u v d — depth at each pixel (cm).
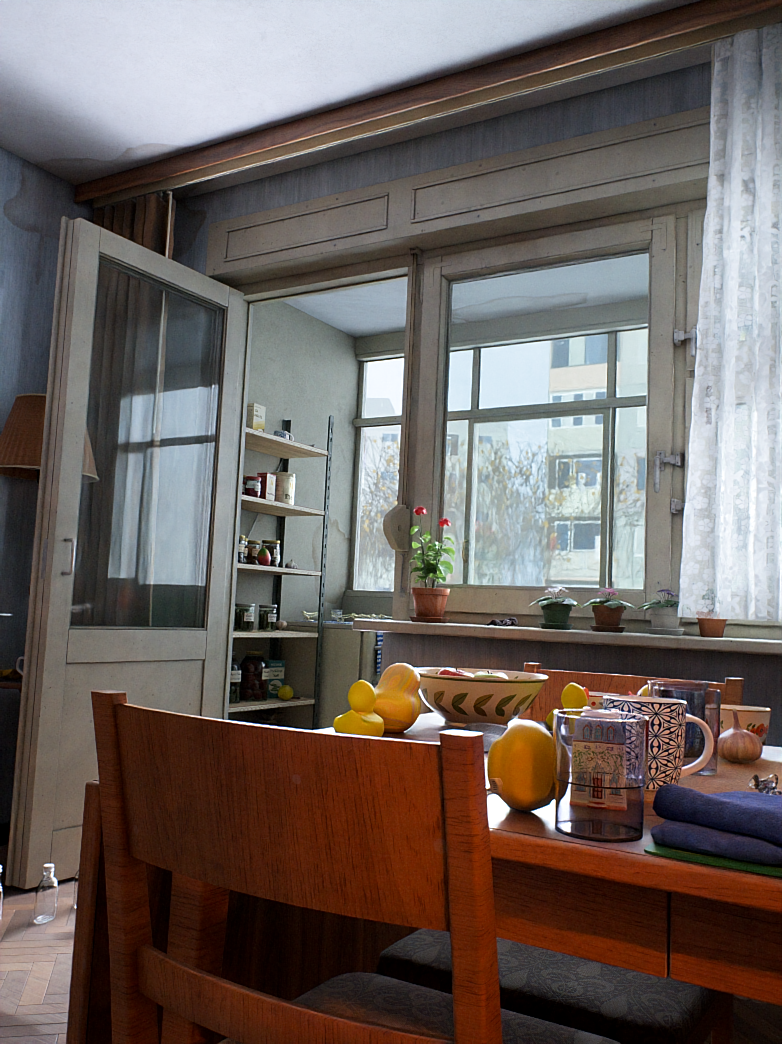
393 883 67.2
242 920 120.7
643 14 254.7
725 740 118.7
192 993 77.6
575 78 274.8
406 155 327.9
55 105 315.9
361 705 125.6
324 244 341.8
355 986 111.9
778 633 260.0
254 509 457.8
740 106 243.1
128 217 364.4
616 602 263.0
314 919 134.2
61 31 274.3
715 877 67.1
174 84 299.7
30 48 283.5
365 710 126.1
